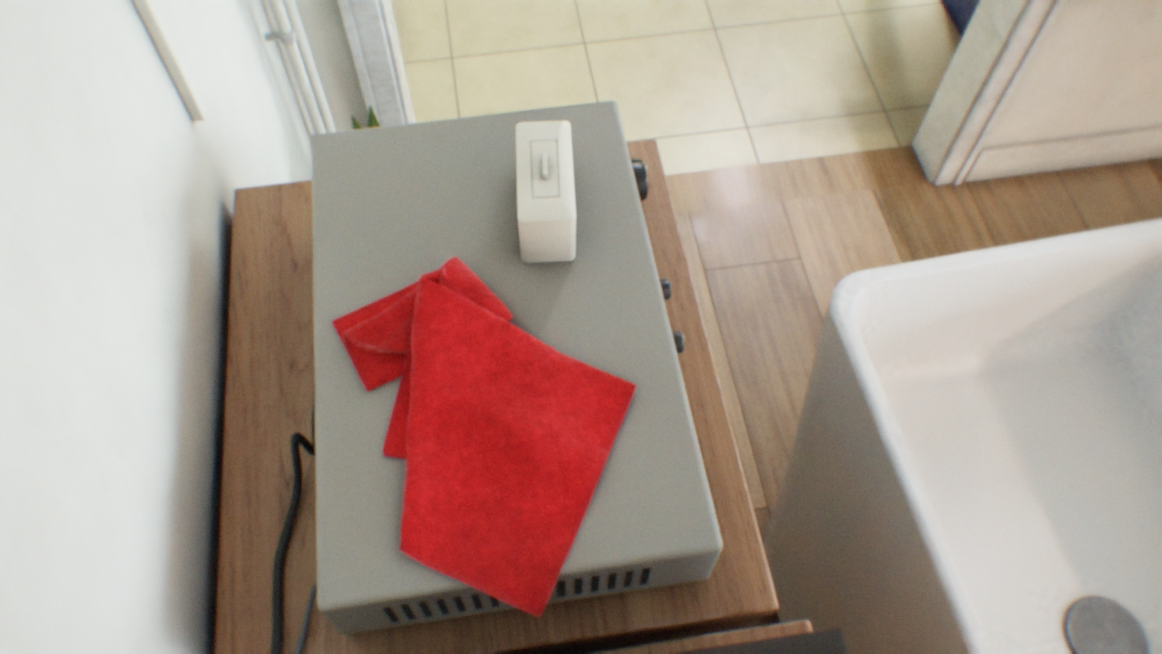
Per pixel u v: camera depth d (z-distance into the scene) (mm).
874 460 961
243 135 1028
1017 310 1121
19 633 458
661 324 724
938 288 1054
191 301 778
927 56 2075
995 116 1718
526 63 2076
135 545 605
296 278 856
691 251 1814
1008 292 1087
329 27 1346
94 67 641
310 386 800
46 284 531
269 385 801
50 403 518
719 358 1693
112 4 690
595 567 630
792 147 1945
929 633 903
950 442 1124
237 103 1020
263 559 724
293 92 1356
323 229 773
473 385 683
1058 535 1065
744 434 1617
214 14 974
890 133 1962
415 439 662
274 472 760
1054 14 1515
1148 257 1086
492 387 682
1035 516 1077
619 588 682
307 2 1304
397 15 2157
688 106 2006
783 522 1316
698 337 821
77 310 566
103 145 638
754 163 1925
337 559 632
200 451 752
